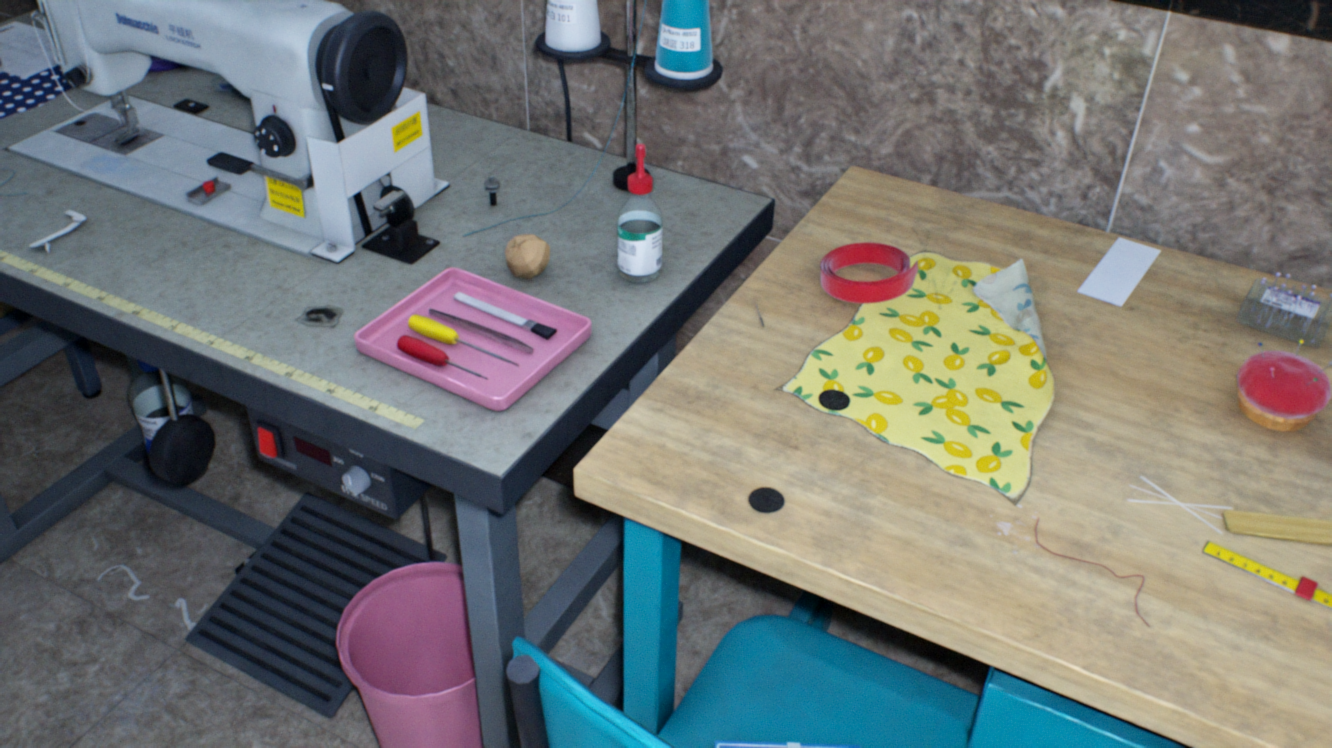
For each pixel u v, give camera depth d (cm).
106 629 186.2
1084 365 113.5
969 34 135.0
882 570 92.5
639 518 100.2
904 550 94.2
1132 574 92.6
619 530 157.1
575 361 116.0
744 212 138.9
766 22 146.5
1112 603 90.3
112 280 125.6
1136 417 107.6
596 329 120.2
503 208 138.6
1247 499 99.4
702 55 127.5
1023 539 95.4
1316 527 96.4
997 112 138.3
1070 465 102.4
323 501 193.2
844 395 109.1
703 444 103.7
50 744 169.8
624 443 103.7
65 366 237.9
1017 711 93.5
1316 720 82.3
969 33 135.0
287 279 126.3
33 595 191.3
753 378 111.1
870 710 121.3
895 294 119.4
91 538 201.3
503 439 106.9
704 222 136.9
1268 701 83.4
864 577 91.9
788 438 104.5
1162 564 93.5
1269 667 85.8
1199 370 113.2
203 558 198.2
